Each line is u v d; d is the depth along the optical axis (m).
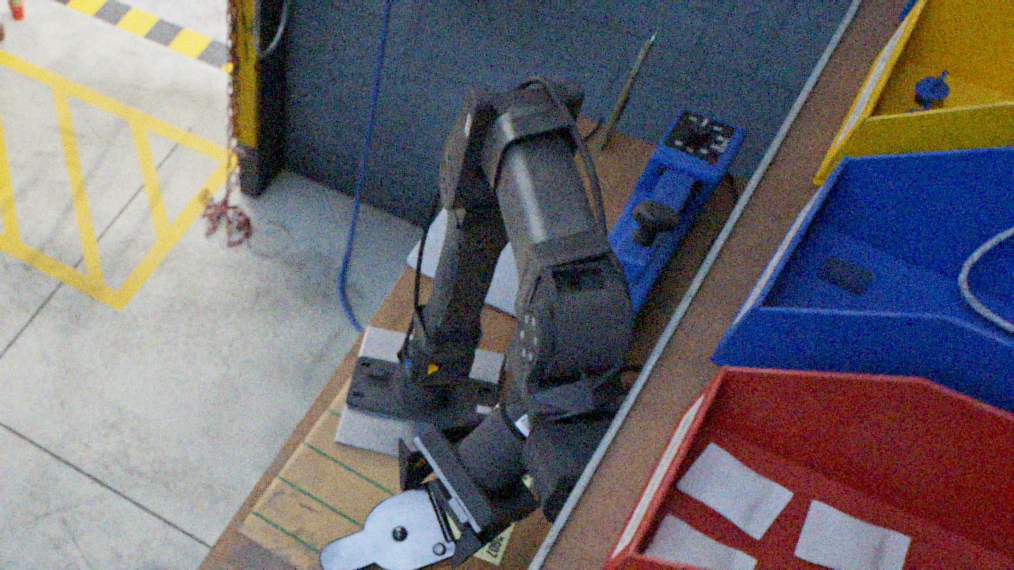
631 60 1.666
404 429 1.108
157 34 2.688
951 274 0.560
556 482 0.607
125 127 2.560
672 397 0.554
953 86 0.619
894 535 0.502
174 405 2.204
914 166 0.524
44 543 2.095
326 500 1.092
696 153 1.092
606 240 0.601
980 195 0.515
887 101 0.619
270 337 2.254
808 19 1.448
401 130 2.112
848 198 0.561
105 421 2.204
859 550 0.497
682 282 1.165
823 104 0.628
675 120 1.117
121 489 2.130
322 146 2.303
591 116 1.804
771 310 0.505
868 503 0.514
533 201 0.640
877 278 0.568
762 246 0.589
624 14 1.606
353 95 2.109
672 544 0.511
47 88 2.644
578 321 0.583
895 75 0.627
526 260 0.631
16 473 2.171
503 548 1.050
